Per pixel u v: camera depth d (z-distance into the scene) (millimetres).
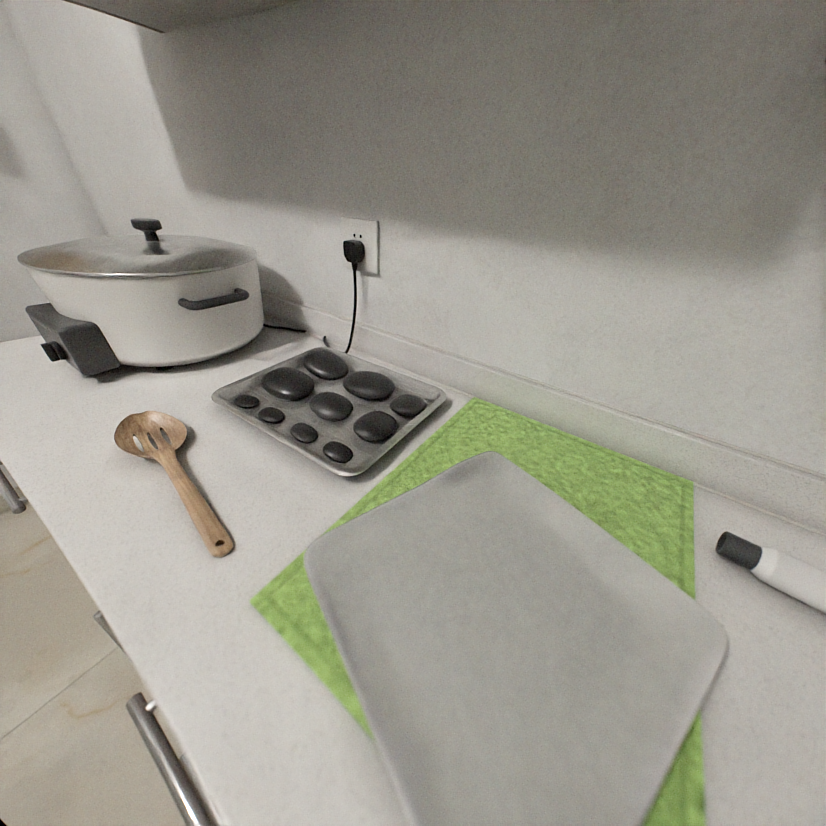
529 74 381
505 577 309
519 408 544
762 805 219
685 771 225
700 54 312
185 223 930
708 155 331
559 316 467
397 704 230
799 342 348
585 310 445
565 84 368
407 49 442
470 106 425
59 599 1081
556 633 273
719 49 305
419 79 447
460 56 412
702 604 314
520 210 440
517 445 480
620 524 376
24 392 536
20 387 546
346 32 478
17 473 402
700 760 229
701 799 216
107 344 548
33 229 1150
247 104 632
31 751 820
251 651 264
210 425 489
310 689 247
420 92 452
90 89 913
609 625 281
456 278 533
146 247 567
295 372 569
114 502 372
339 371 608
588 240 411
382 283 622
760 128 309
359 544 326
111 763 806
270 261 786
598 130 367
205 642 268
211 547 323
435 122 456
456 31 405
